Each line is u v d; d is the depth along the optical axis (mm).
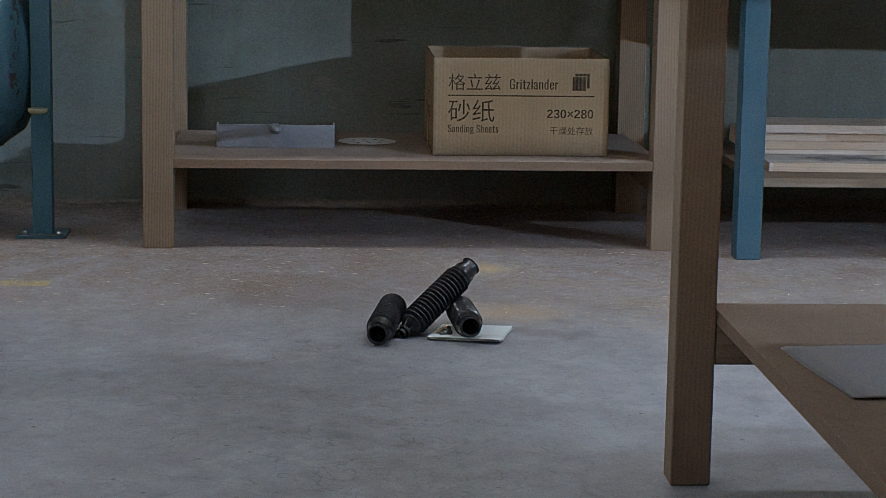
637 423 2902
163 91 4167
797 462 2718
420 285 3875
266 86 4745
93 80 4719
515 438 2813
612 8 4763
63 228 4404
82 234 4370
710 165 2537
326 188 4792
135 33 4707
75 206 4741
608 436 2831
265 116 4756
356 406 2971
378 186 4799
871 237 4494
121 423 2858
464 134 4307
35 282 3843
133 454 2705
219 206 4756
